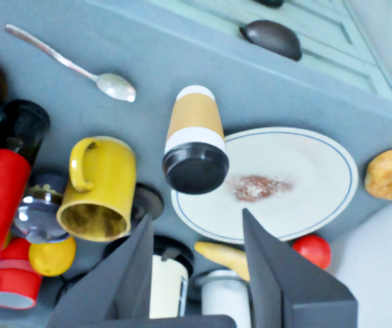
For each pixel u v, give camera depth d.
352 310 0.105
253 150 0.452
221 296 0.706
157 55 0.359
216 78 0.379
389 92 0.553
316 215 0.540
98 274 0.129
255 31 0.466
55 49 0.355
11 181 0.342
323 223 0.545
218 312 0.689
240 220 0.569
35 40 0.344
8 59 0.364
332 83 0.411
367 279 0.568
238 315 0.686
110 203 0.383
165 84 0.385
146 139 0.447
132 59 0.362
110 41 0.348
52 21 0.333
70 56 0.360
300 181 0.498
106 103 0.405
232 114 0.416
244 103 0.404
